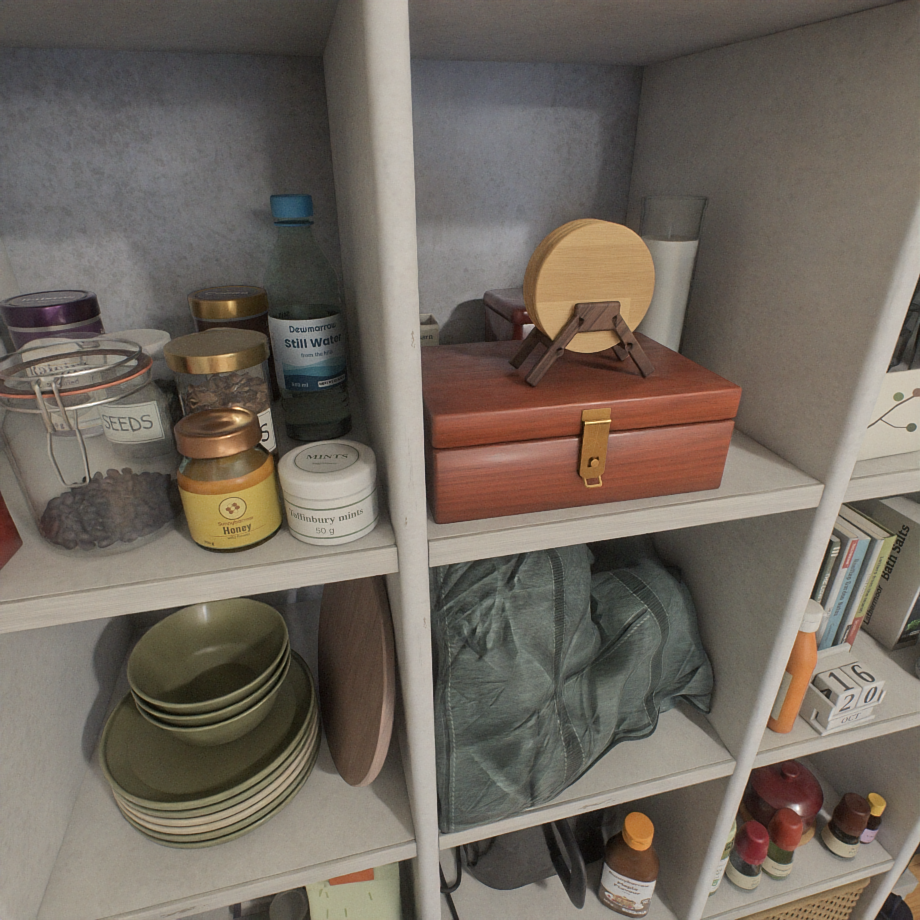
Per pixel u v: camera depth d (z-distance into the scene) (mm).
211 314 585
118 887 546
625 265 430
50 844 562
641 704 675
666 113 647
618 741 640
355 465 413
